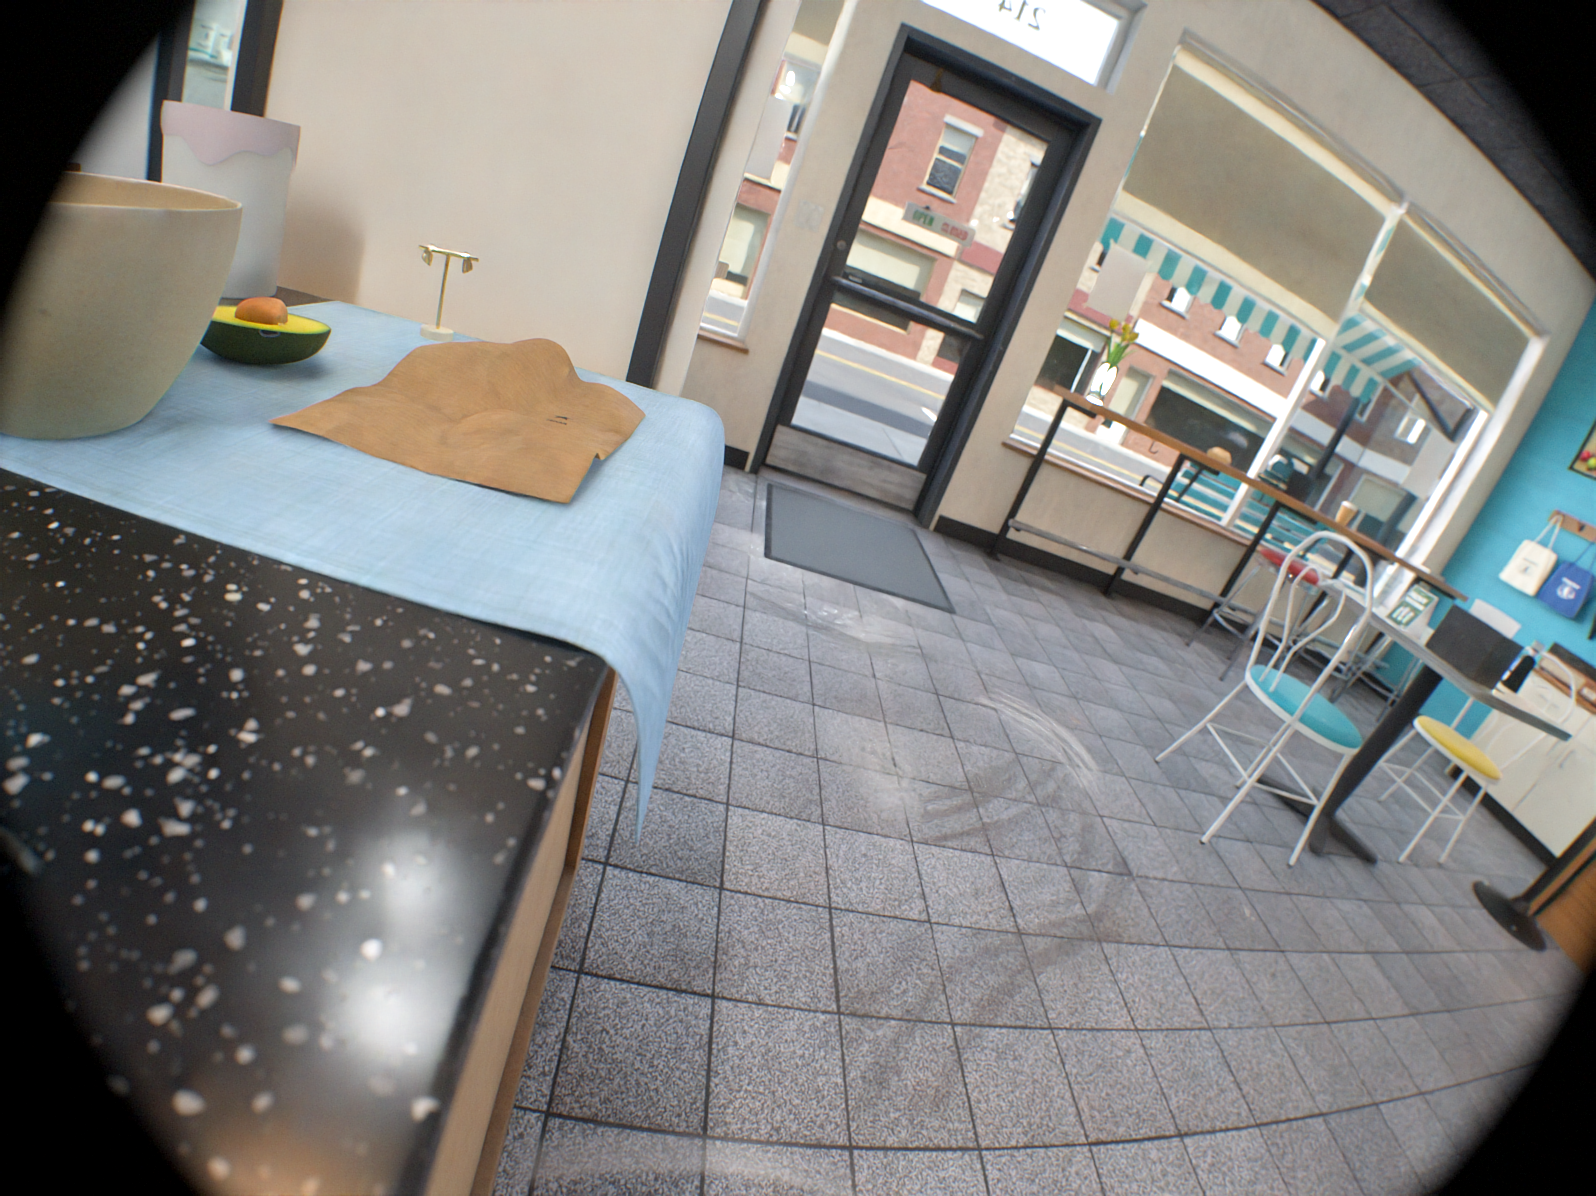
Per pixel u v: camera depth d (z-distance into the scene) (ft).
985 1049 3.112
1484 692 4.374
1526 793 8.417
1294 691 5.511
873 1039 2.994
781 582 7.296
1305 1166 2.801
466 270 1.880
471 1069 1.394
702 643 5.669
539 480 1.168
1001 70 7.847
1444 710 11.425
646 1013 2.746
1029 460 10.637
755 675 5.524
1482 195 8.492
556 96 2.008
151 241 0.676
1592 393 9.273
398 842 0.511
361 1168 0.301
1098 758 6.253
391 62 1.881
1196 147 8.578
